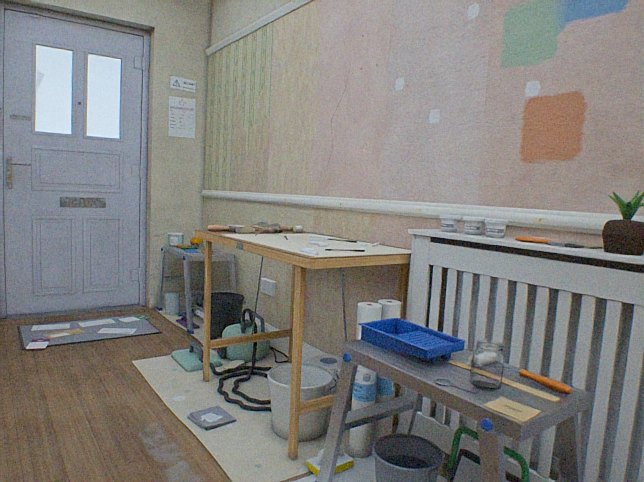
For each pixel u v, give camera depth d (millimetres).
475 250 1513
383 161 2095
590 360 1309
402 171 2003
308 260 1515
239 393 2165
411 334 1416
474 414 1034
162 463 1601
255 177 3066
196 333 3069
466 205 1730
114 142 3463
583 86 1383
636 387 1134
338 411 1402
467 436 1553
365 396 1665
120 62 3431
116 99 3447
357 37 2217
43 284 3291
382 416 1507
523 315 1383
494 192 1644
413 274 1735
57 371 2325
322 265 1538
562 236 1450
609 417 1267
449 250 1598
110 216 3503
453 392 1088
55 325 3048
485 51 1655
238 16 3253
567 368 1363
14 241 3159
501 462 965
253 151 3081
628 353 1149
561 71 1436
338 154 2356
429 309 1816
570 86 1415
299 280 1601
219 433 1826
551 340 1398
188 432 1822
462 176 1753
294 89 2669
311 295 2575
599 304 1287
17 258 3181
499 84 1615
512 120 1579
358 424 1449
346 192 2311
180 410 1991
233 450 1709
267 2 2923
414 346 1279
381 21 2082
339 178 2353
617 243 1185
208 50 3605
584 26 1372
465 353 1373
